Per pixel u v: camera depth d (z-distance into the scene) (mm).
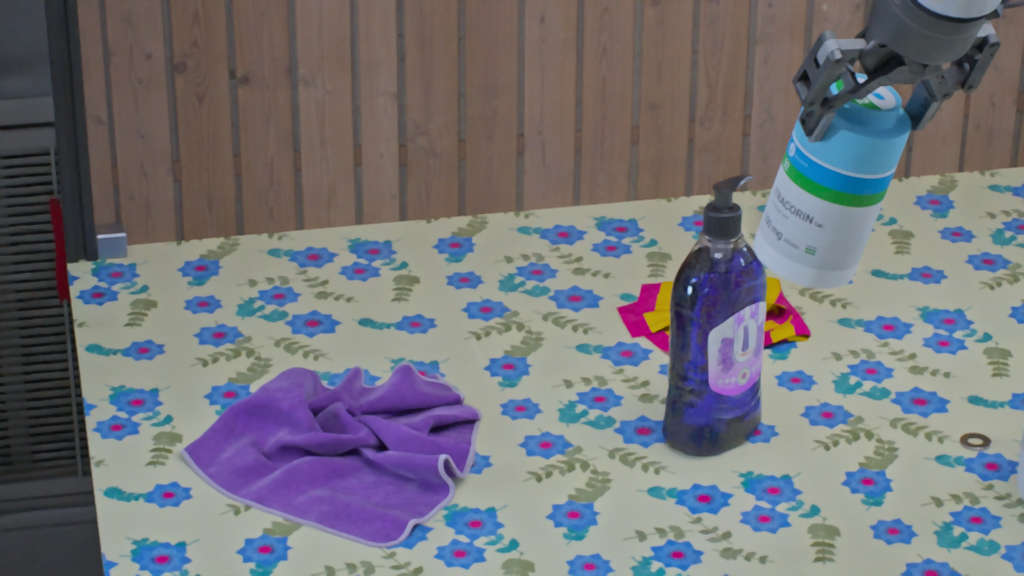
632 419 2154
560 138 2502
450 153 2483
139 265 2415
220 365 2236
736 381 2074
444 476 2025
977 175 2616
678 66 2494
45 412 3007
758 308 2062
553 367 2237
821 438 2127
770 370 2234
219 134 2420
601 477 2068
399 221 2506
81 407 3011
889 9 1664
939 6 1630
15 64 2803
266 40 2386
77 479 3054
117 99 2381
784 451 2107
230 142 2426
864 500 2038
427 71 2437
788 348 2271
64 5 2303
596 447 2111
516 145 2495
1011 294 2371
